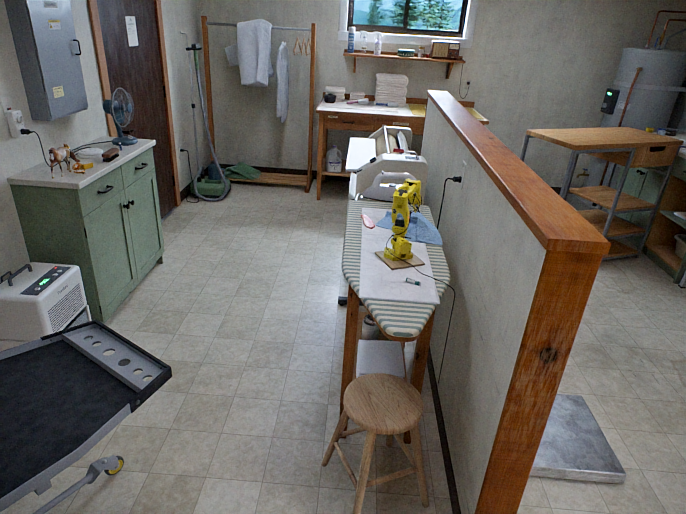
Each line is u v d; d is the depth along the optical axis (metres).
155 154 3.984
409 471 1.789
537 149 5.247
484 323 1.628
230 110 5.243
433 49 4.714
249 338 2.769
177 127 4.420
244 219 4.341
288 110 5.208
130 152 2.832
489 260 1.624
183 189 4.681
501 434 1.402
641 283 3.654
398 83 4.751
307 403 2.332
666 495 1.987
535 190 1.447
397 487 1.943
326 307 3.108
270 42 4.640
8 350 1.429
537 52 4.825
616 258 3.972
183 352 2.625
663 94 4.341
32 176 2.355
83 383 1.353
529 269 1.258
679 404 2.479
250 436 2.133
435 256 1.852
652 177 4.023
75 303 2.379
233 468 1.980
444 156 2.613
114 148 2.723
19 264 2.452
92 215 2.485
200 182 4.729
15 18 2.256
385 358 2.158
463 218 2.052
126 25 3.357
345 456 2.065
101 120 3.121
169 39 4.102
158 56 3.908
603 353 2.832
